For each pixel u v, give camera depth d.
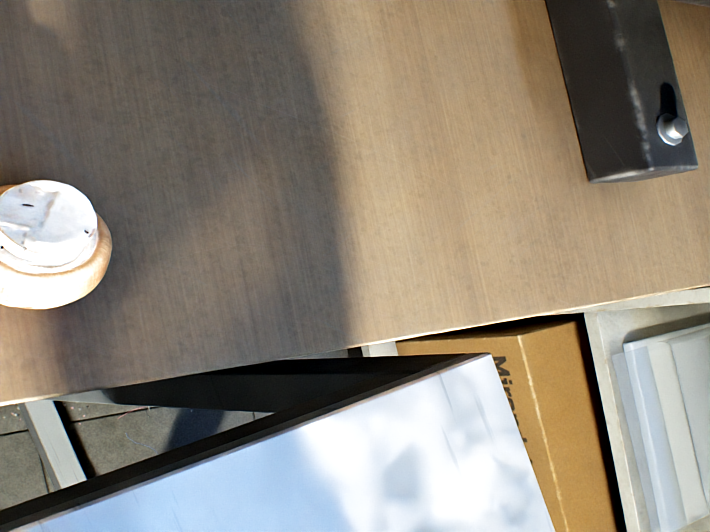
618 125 0.444
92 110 0.319
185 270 0.331
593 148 0.458
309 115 0.372
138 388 0.730
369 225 0.381
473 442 0.445
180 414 1.243
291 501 0.383
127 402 0.758
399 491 0.416
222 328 0.336
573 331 1.198
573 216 0.455
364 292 0.375
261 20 0.366
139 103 0.330
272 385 0.568
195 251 0.334
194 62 0.346
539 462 1.155
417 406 0.429
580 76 0.457
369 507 0.405
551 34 0.468
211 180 0.342
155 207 0.328
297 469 0.387
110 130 0.322
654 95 0.443
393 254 0.386
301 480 0.388
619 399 1.001
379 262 0.381
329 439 0.399
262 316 0.346
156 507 0.349
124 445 1.192
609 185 0.475
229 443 0.385
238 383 0.600
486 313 0.411
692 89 0.534
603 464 1.195
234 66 0.355
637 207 0.486
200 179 0.340
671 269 0.495
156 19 0.339
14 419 1.116
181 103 0.340
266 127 0.360
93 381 0.305
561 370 1.175
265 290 0.349
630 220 0.481
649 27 0.450
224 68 0.353
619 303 0.959
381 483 0.411
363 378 0.493
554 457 1.145
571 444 1.166
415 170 0.400
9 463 1.104
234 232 0.345
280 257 0.355
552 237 0.444
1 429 1.105
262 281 0.348
